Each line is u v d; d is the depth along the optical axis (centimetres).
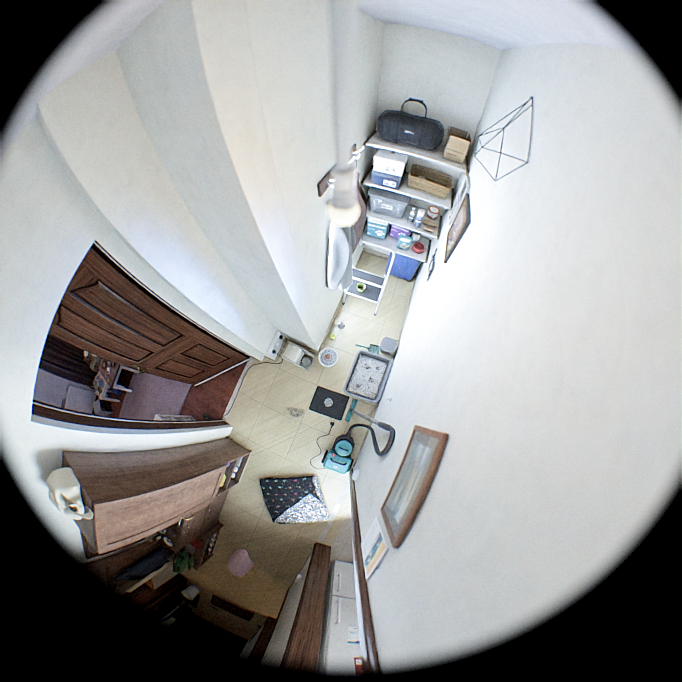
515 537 11.3
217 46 19.3
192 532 79.1
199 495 87.9
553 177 33.3
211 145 41.1
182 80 23.2
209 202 63.8
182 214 70.3
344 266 152.2
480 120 107.5
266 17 21.0
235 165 46.5
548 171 35.3
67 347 118.3
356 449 187.5
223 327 136.4
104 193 33.5
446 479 39.9
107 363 166.9
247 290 135.0
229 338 157.5
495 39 38.6
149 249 59.9
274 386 216.3
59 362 101.4
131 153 36.6
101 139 23.3
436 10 27.9
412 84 105.0
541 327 32.6
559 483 12.1
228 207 63.2
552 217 34.2
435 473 46.5
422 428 68.9
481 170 96.7
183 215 71.0
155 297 95.6
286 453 182.7
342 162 28.9
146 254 59.2
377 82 108.1
